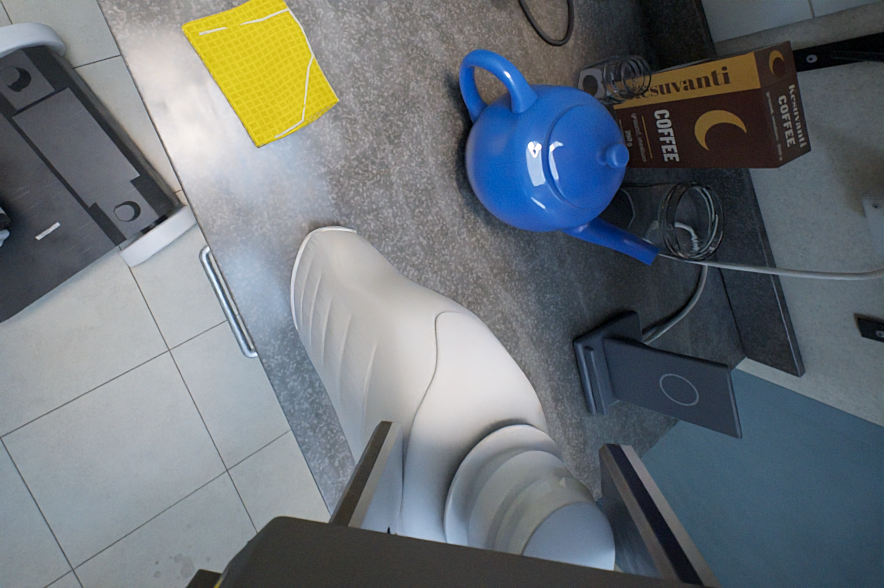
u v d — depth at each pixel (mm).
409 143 406
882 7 362
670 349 532
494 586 65
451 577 67
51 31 944
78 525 1042
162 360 1117
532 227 359
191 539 1132
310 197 370
